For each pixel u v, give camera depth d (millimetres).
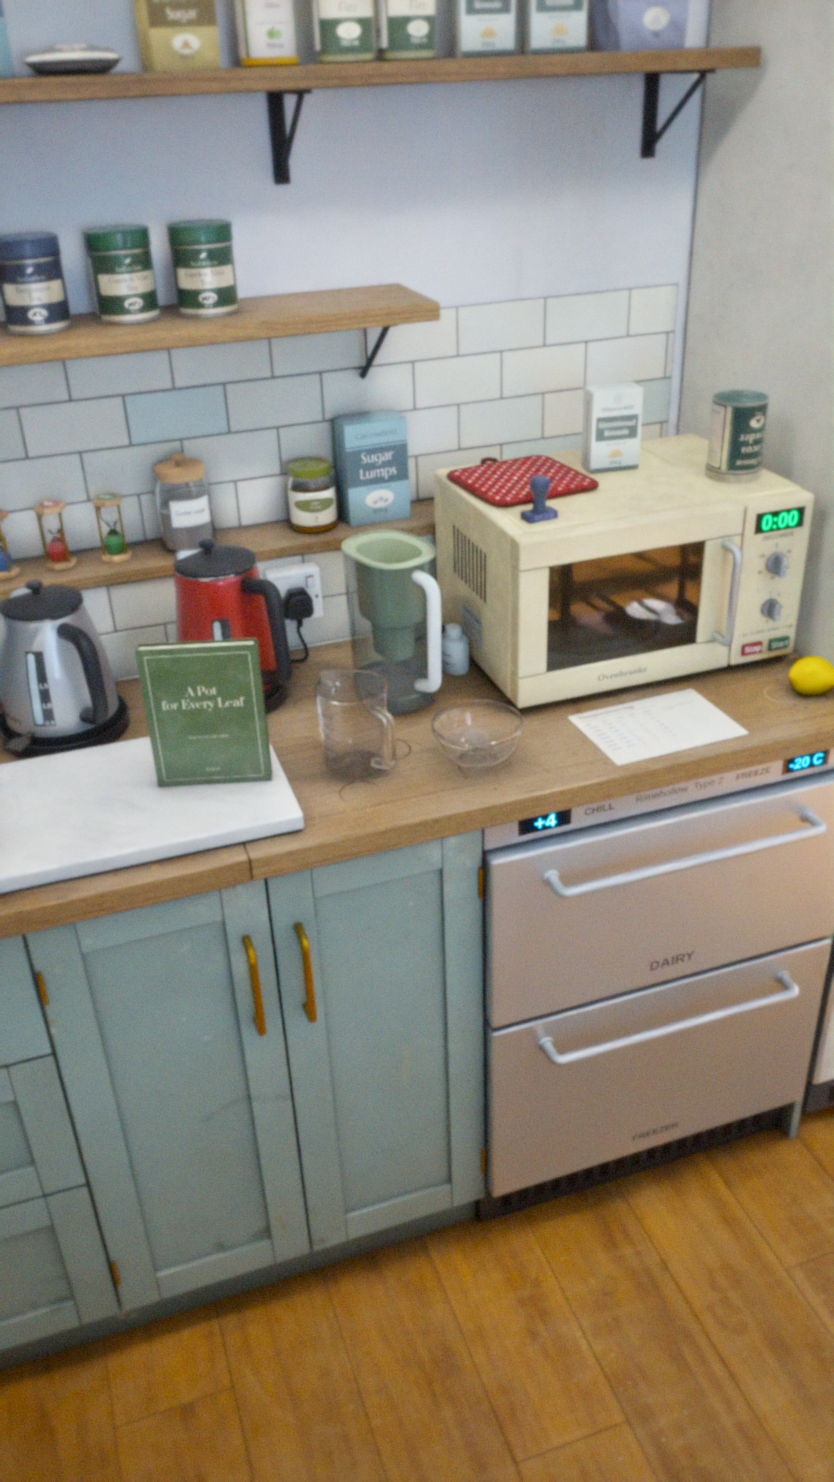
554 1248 1999
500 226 1863
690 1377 1798
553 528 1649
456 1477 1685
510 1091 1828
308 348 1846
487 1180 1947
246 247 1755
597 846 1645
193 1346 1870
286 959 1586
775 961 1890
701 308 1981
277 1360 1845
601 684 1762
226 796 1535
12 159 1605
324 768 1638
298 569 1879
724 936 1821
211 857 1466
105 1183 1671
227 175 1701
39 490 1814
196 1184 1742
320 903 1570
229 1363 1843
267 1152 1748
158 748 1530
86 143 1625
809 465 1789
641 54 1624
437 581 1977
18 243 1530
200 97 1644
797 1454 1695
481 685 1834
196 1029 1603
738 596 1770
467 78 1566
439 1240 2020
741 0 1728
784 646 1836
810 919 1869
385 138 1747
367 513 1929
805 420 1777
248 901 1520
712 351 1975
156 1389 1812
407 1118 1825
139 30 1518
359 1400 1786
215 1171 1742
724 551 1721
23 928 1403
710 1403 1763
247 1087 1684
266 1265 1867
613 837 1647
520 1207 2060
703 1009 1887
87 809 1520
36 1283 1730
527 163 1831
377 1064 1748
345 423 1859
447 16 1697
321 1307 1920
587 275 1947
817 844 1792
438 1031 1757
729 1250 1984
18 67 1558
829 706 1738
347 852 1507
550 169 1847
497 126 1791
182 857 1468
